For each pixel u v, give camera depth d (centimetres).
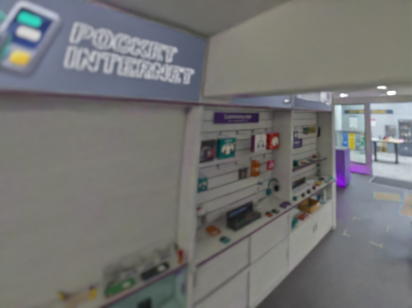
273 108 214.8
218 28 140.4
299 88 93.3
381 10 73.8
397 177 580.4
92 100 102.0
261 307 174.0
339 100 714.6
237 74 124.4
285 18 105.4
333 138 336.7
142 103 127.2
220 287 143.6
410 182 534.1
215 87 138.6
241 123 216.0
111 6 104.5
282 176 236.5
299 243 233.3
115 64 105.4
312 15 94.2
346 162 512.8
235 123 207.9
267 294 188.7
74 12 91.3
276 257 198.4
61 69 86.4
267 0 105.2
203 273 136.1
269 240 192.7
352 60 78.0
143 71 117.1
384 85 80.5
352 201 417.7
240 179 190.8
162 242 131.0
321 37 88.9
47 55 82.3
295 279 209.9
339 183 502.6
